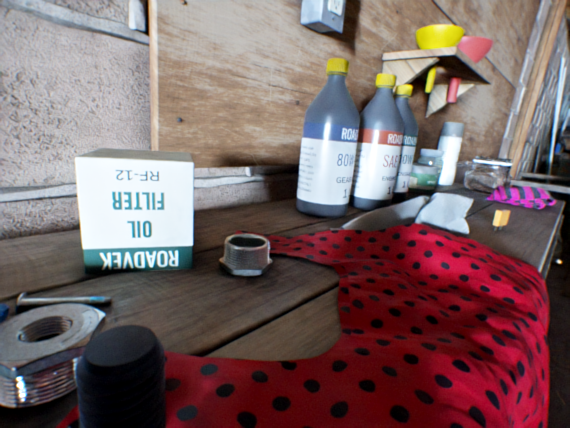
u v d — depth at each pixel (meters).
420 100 0.999
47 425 0.131
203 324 0.206
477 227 0.524
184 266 0.279
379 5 0.712
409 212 0.404
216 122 0.476
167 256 0.271
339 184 0.480
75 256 0.285
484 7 1.228
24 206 0.373
